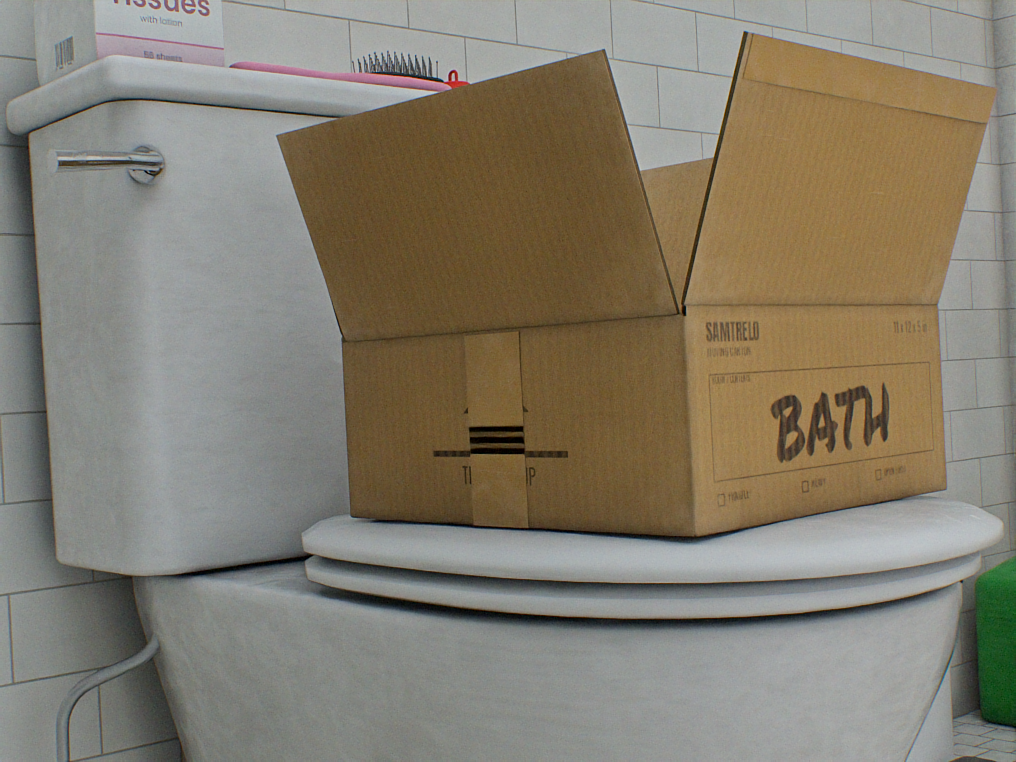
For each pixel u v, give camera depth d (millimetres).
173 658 1154
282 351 1151
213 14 1161
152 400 1080
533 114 789
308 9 1419
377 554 897
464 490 902
